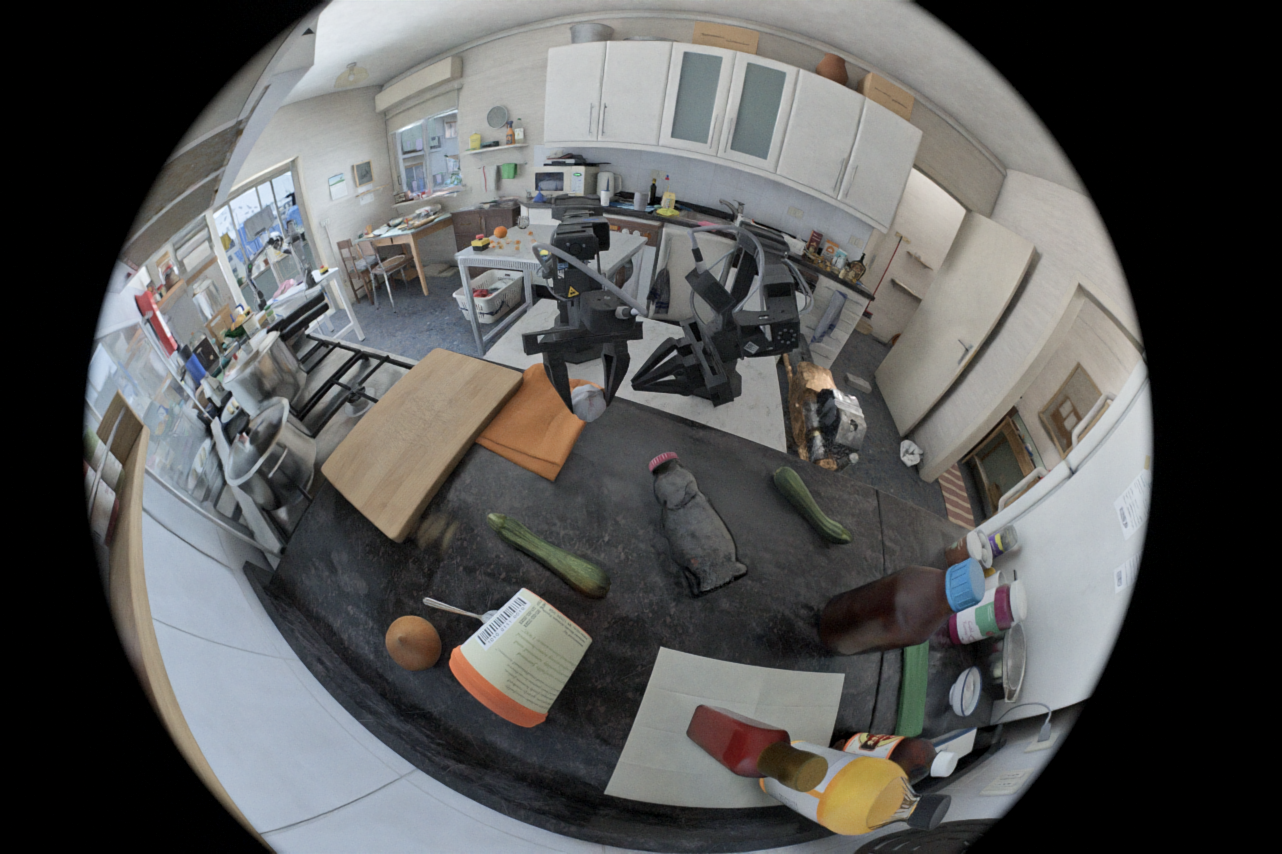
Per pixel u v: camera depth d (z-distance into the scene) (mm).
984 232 663
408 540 351
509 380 516
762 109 942
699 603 345
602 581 321
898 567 372
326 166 1172
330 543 319
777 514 429
